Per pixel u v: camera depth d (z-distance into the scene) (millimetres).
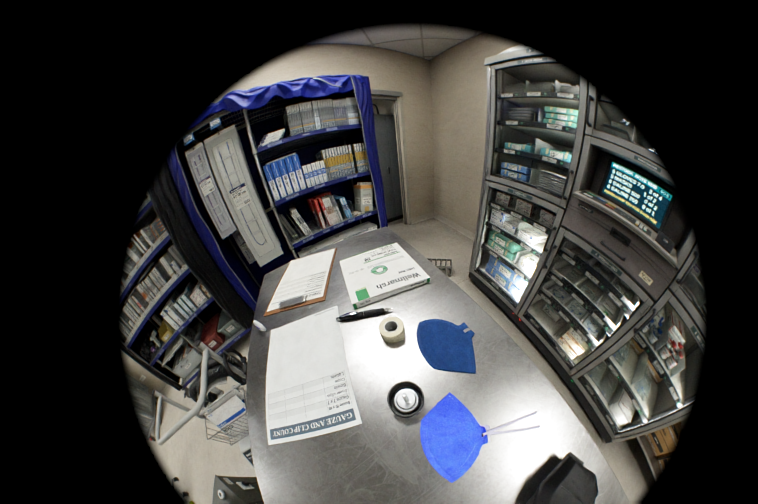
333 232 1988
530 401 253
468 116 1214
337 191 1675
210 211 603
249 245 1008
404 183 2304
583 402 811
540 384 270
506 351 323
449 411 255
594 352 696
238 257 1295
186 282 886
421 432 241
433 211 3012
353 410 267
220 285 892
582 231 571
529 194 758
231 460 641
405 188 2362
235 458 664
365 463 211
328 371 314
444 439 227
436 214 2976
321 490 173
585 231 555
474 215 2146
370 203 1506
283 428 236
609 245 461
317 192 1529
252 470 646
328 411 264
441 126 1647
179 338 769
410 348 343
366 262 524
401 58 669
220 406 405
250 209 849
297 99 570
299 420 249
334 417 258
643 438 354
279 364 324
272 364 323
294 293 475
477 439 219
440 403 268
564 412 225
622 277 447
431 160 2232
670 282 208
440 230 2644
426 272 497
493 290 1458
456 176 2041
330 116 722
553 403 241
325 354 339
